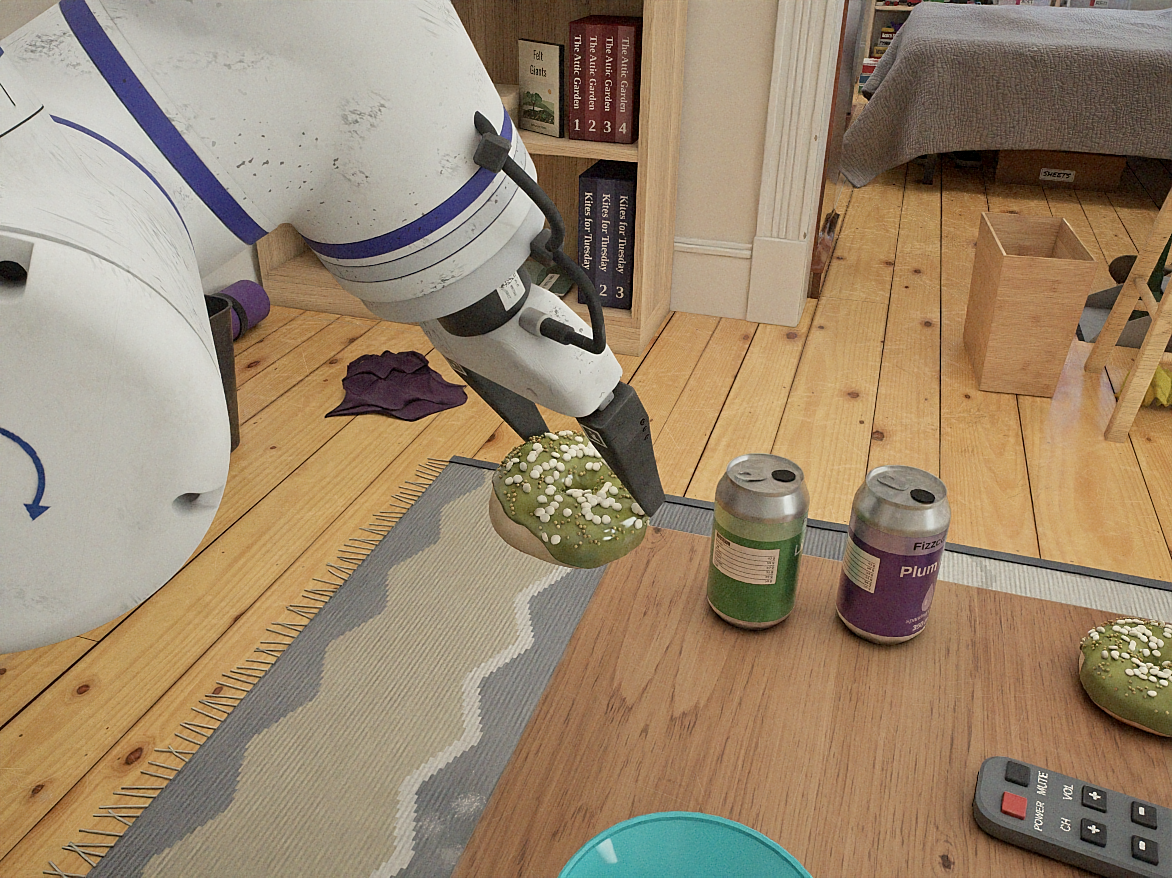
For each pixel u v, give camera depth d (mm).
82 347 191
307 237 391
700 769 608
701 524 1633
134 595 221
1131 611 1444
